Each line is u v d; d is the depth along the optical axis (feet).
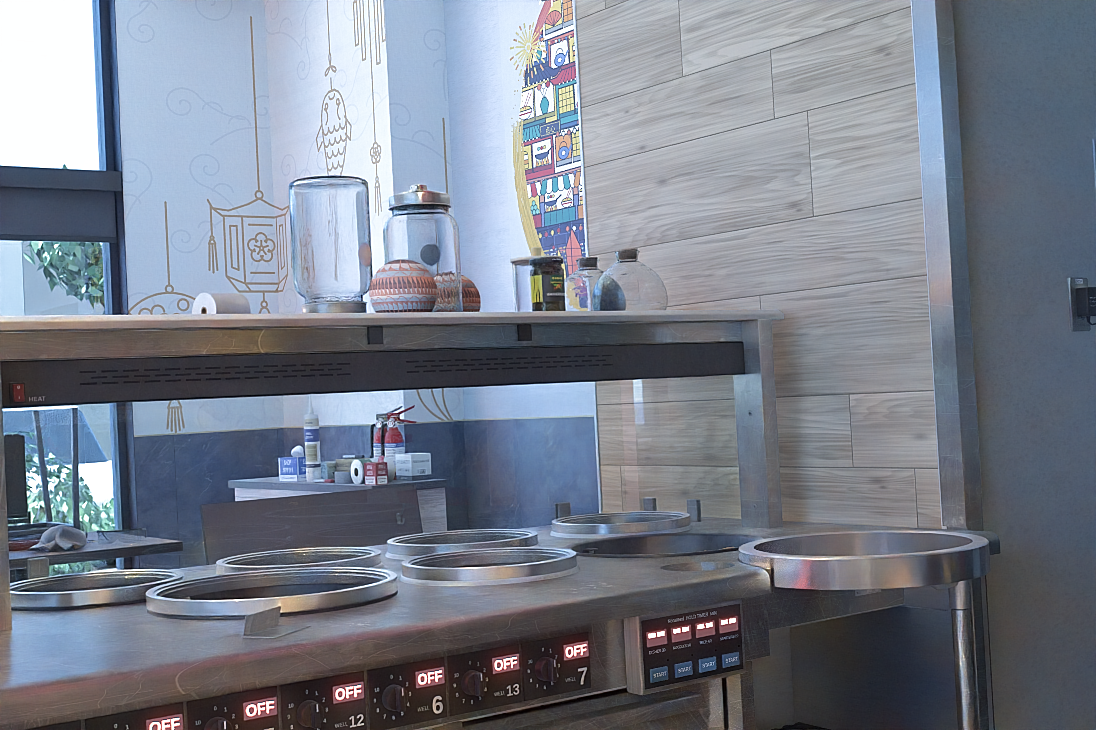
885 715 9.502
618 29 11.721
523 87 22.507
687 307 11.150
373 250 24.061
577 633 7.077
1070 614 10.008
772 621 8.711
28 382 7.099
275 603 6.834
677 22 11.153
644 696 7.463
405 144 23.687
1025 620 9.702
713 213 10.891
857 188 9.762
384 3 23.584
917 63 9.315
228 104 26.522
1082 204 10.341
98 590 7.514
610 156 11.846
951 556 7.507
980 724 8.871
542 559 8.441
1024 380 9.828
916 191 9.367
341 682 6.300
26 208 24.410
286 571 8.050
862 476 9.795
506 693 6.810
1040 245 10.015
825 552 8.688
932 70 9.222
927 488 9.360
